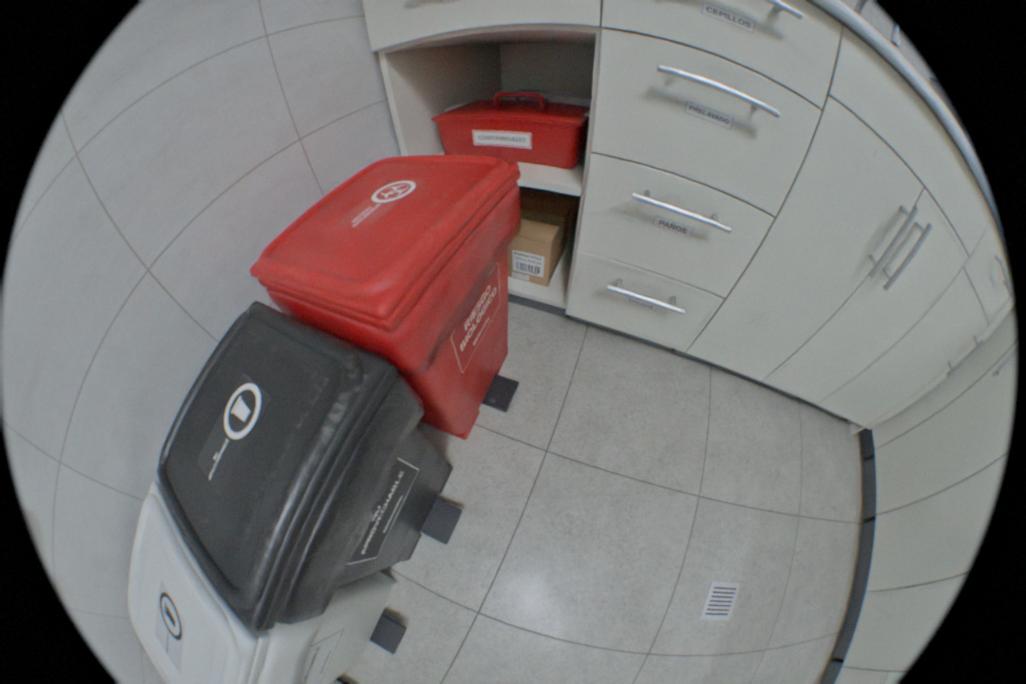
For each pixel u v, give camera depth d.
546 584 0.473
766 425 0.608
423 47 0.358
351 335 0.263
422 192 0.316
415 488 0.409
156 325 0.182
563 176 0.486
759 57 0.128
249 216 0.279
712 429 0.625
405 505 0.388
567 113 0.453
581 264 0.575
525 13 0.206
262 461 0.183
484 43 0.473
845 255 0.247
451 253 0.281
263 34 0.119
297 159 0.311
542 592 0.464
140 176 0.092
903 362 0.241
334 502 0.202
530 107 0.490
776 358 0.507
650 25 0.169
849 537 0.343
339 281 0.224
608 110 0.304
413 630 0.412
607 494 0.570
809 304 0.363
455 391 0.456
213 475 0.170
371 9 0.207
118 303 0.117
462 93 0.553
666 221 0.414
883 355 0.285
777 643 0.255
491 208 0.331
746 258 0.384
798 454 0.543
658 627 0.385
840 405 0.470
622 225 0.461
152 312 0.172
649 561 0.477
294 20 0.139
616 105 0.293
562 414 0.678
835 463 0.493
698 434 0.623
